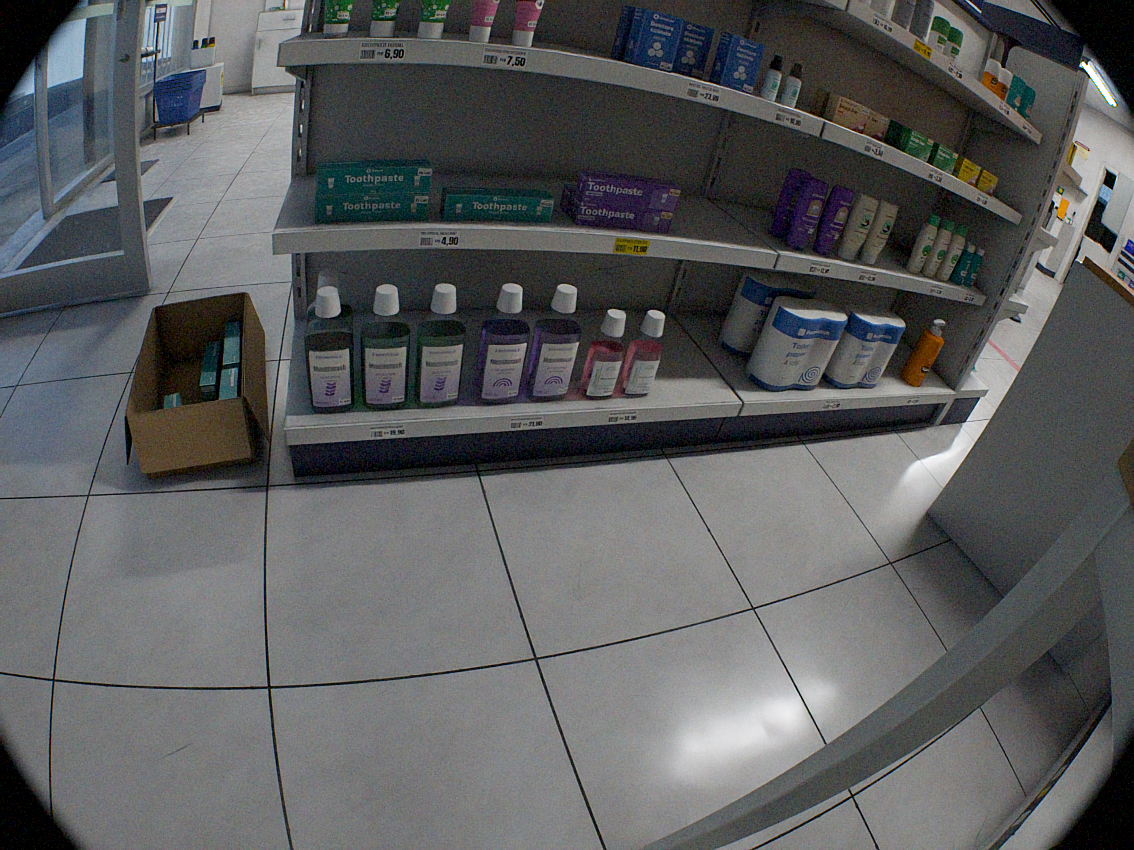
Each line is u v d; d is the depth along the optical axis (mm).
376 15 608
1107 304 761
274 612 799
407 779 654
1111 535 143
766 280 1263
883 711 278
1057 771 621
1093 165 4796
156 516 862
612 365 1067
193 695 650
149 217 1785
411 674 781
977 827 632
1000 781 705
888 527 1219
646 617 939
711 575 1032
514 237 880
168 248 1609
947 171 1051
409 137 984
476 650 836
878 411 1484
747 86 828
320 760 642
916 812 673
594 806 672
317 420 929
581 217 928
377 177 771
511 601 917
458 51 653
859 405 1365
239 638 746
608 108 1057
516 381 1029
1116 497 148
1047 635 179
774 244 1097
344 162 761
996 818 641
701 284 1439
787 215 1101
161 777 534
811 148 1239
